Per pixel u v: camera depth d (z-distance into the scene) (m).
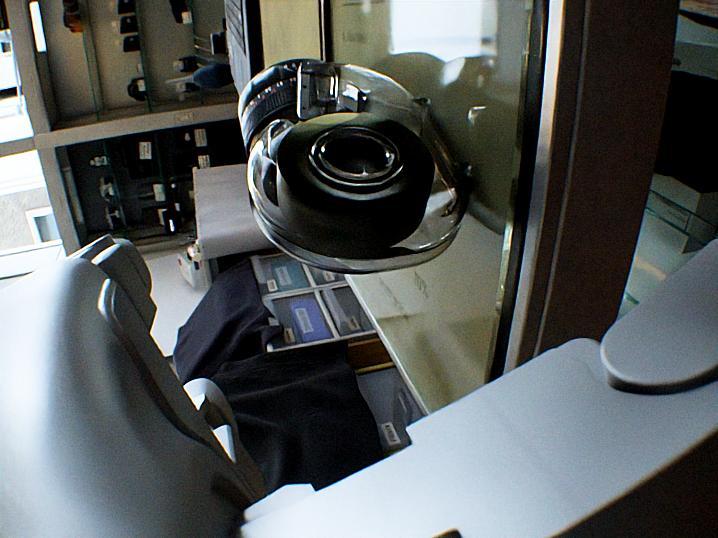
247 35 0.625
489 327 0.191
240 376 1.286
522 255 0.164
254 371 1.295
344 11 0.291
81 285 0.066
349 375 1.223
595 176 0.147
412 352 0.282
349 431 1.073
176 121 2.370
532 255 0.157
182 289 2.254
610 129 0.140
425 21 0.194
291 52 0.431
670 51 0.133
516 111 0.149
